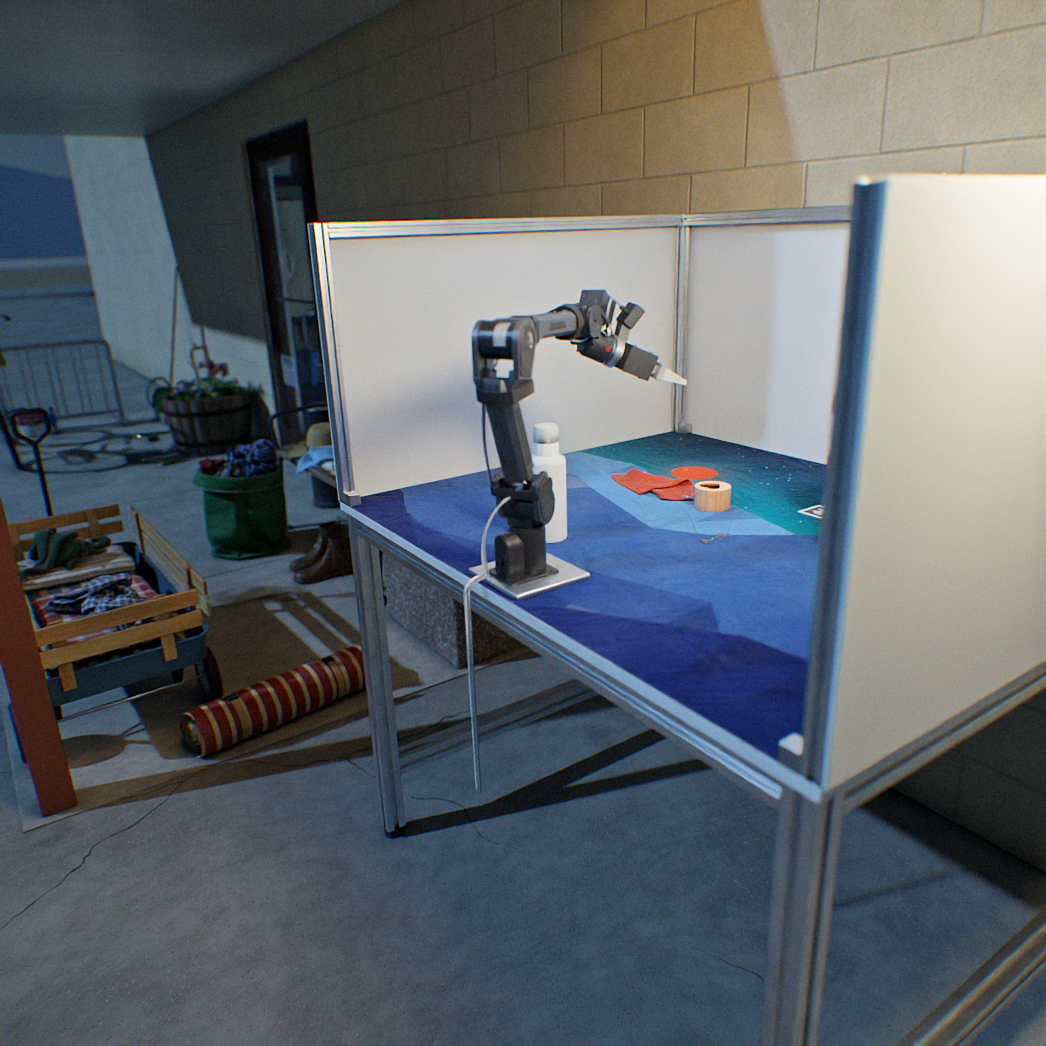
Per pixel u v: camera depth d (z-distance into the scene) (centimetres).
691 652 117.6
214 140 594.8
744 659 115.2
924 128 184.6
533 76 290.7
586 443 228.6
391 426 193.9
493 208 327.8
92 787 242.5
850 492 77.5
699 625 125.5
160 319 865.4
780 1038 105.7
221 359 703.8
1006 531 95.9
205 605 261.7
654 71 245.1
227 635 333.5
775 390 214.4
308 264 502.9
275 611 353.6
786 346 208.7
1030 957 149.3
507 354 125.5
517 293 204.0
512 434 130.3
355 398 187.1
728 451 221.5
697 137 237.2
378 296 184.0
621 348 156.5
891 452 78.4
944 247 74.8
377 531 176.0
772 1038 105.5
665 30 238.5
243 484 396.6
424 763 217.4
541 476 136.7
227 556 411.8
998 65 169.8
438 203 361.1
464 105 329.1
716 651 117.6
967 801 211.5
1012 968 147.2
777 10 208.0
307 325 525.9
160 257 806.7
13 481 567.7
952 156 181.0
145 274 878.8
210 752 252.7
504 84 305.2
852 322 74.0
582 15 264.6
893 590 85.0
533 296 206.8
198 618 255.1
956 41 175.3
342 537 389.7
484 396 127.3
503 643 309.4
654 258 225.5
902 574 85.2
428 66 344.5
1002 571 98.0
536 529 140.4
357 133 409.8
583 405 224.6
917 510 83.7
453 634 296.9
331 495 483.7
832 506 79.5
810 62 203.7
